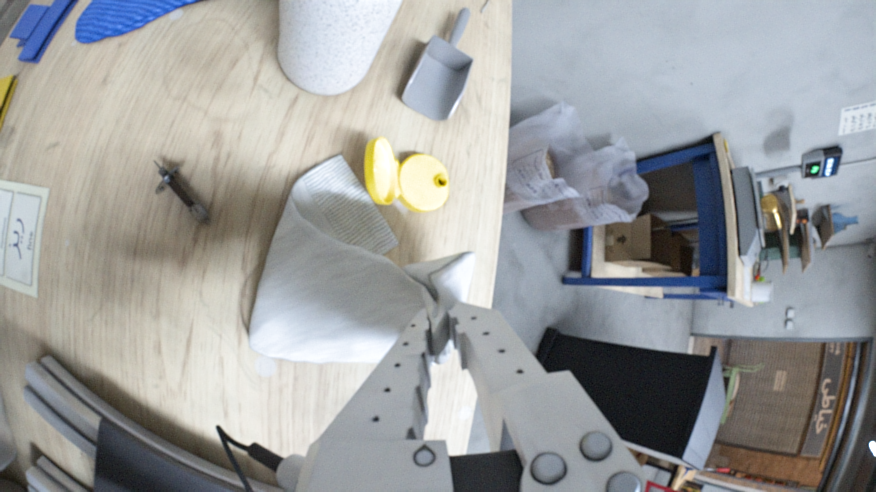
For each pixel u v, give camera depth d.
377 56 0.207
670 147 0.981
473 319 0.101
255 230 0.161
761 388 3.091
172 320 0.131
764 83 0.455
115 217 0.115
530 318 1.316
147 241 0.127
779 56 0.342
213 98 0.150
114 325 0.109
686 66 0.570
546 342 1.303
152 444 0.100
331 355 0.139
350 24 0.119
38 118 0.073
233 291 0.152
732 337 2.079
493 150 0.251
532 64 0.778
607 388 0.920
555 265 1.422
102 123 0.108
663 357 0.814
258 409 0.149
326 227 0.180
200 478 0.096
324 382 0.171
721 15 0.361
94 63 0.098
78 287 0.097
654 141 0.982
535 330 1.327
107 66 0.105
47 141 0.081
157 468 0.084
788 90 0.411
